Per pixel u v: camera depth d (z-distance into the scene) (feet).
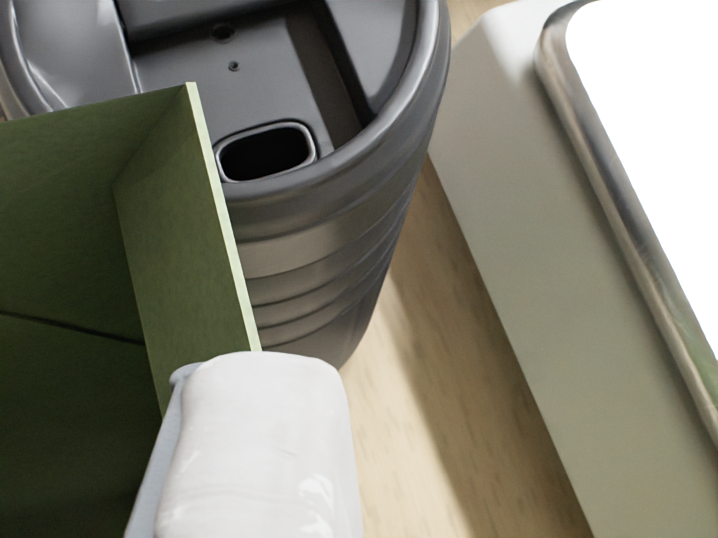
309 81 0.753
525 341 1.139
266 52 0.757
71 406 0.824
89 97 0.704
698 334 0.960
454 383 1.230
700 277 0.974
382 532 1.176
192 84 0.454
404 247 1.276
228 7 0.739
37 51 0.705
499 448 1.211
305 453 0.255
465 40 1.153
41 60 0.705
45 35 0.708
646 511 1.047
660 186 0.999
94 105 0.452
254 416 0.267
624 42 1.042
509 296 1.149
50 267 0.589
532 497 1.197
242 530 0.222
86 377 0.770
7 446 0.880
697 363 0.960
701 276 0.975
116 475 1.077
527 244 1.121
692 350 0.963
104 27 0.718
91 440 0.930
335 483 0.256
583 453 1.098
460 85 1.167
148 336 0.495
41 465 0.964
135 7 0.729
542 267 1.109
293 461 0.251
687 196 0.997
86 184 0.513
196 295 0.455
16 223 0.531
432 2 0.727
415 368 1.233
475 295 1.263
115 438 0.945
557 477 1.205
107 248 0.586
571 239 1.077
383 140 0.700
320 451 0.259
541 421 1.223
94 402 0.830
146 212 0.490
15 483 1.000
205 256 0.447
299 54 0.758
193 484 0.238
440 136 1.199
